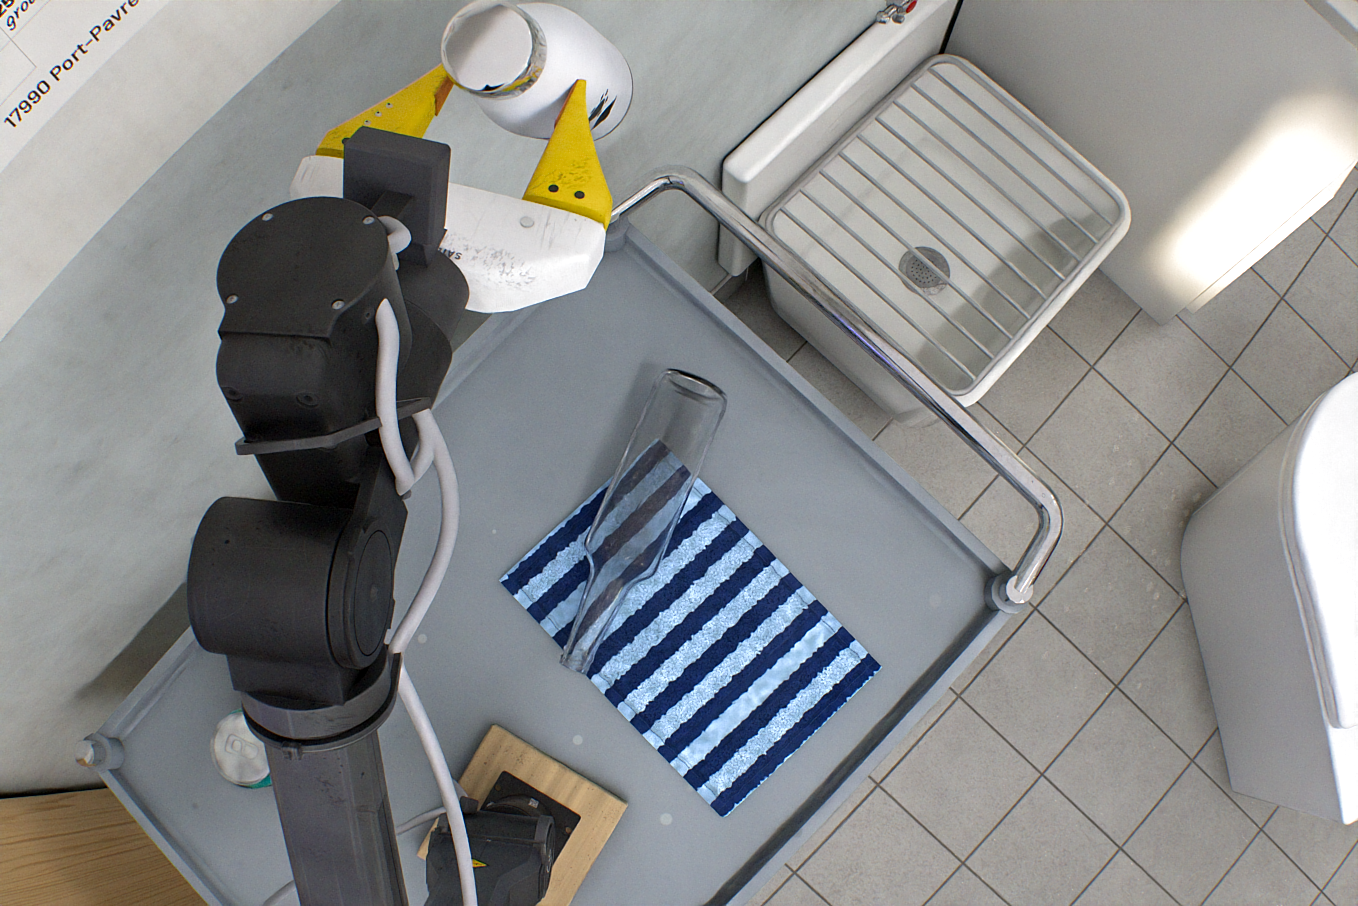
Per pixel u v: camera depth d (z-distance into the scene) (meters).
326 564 0.341
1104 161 1.697
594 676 0.955
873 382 1.638
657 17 0.962
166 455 0.846
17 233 0.532
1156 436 1.900
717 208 0.974
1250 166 1.426
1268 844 1.760
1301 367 1.926
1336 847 1.755
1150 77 1.452
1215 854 1.759
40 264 0.567
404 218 0.371
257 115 0.640
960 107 1.666
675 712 0.949
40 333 0.609
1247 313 1.945
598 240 0.457
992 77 1.752
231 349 0.322
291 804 0.397
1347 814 1.314
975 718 1.810
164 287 0.689
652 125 1.144
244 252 0.342
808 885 1.760
